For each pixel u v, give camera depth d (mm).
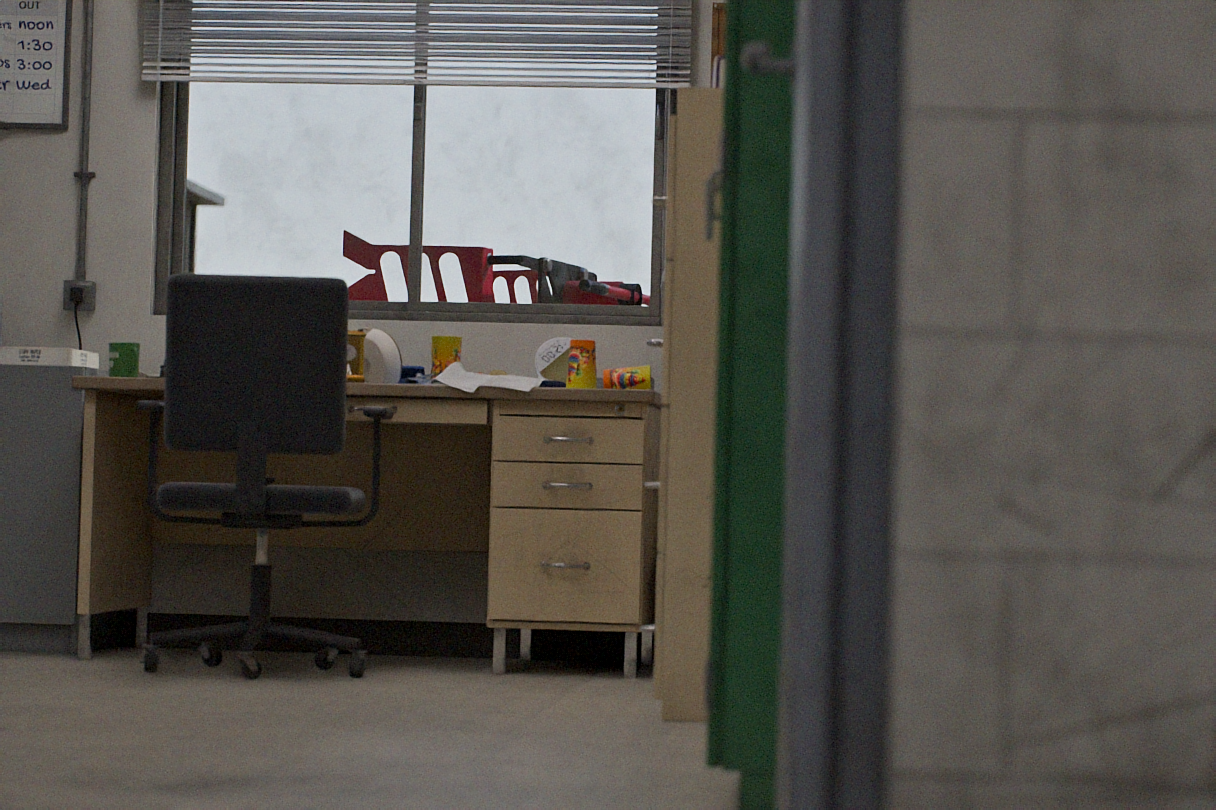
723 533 4089
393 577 8112
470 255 8653
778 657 4073
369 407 7078
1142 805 2606
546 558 7338
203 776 4507
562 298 8919
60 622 7723
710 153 5966
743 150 4104
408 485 8069
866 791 2618
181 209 8305
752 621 4078
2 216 8247
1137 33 2632
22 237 8240
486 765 4826
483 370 8112
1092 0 2637
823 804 2763
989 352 2633
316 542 8086
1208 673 2606
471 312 8191
